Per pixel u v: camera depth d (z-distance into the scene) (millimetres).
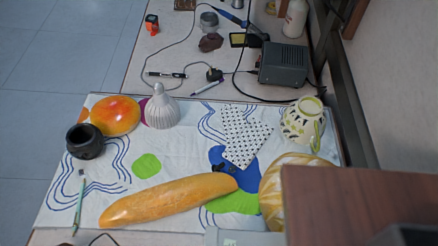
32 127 1843
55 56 2214
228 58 1113
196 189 666
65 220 670
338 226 329
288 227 328
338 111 923
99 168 747
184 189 662
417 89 568
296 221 330
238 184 737
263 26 1235
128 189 717
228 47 1150
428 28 553
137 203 644
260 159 781
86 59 2210
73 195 704
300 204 341
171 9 1277
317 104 793
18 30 2361
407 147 586
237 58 1115
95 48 2284
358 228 329
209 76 1014
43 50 2245
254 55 1129
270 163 775
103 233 600
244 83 1041
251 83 1042
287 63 977
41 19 2456
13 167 1684
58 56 2215
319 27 1074
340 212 338
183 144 797
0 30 2348
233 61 1105
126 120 784
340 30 867
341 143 887
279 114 872
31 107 1932
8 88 2016
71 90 2029
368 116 740
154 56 1102
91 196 704
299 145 811
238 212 696
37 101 1962
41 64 2159
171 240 655
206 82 1036
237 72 1071
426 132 537
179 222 676
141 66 1068
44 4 2574
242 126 837
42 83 2055
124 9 2590
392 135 636
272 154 791
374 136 707
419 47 571
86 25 2439
